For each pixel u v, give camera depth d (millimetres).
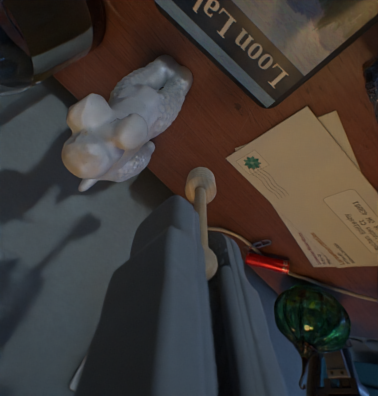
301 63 195
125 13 231
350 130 233
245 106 253
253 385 59
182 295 59
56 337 272
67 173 328
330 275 399
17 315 255
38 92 332
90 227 329
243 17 187
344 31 172
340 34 174
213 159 317
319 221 322
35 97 328
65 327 280
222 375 67
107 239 339
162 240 73
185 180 364
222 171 326
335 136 240
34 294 269
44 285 277
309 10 171
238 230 403
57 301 281
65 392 264
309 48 186
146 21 229
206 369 51
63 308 283
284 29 183
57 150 328
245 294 83
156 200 412
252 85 220
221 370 68
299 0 169
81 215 325
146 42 243
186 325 53
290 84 208
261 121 258
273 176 298
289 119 243
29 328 259
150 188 411
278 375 67
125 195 376
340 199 287
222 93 252
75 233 314
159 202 415
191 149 318
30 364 251
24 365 248
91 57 276
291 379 514
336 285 413
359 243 324
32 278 272
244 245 426
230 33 198
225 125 276
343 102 218
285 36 186
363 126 226
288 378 509
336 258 361
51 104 339
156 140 329
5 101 303
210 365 52
